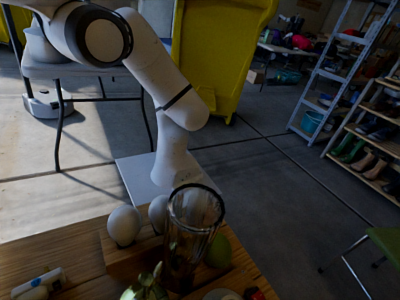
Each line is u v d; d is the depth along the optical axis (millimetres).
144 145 1907
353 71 2013
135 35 456
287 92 4203
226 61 2060
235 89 2218
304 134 2546
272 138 2508
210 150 2051
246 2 1687
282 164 2106
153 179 838
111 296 353
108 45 367
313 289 1171
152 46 490
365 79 2317
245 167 1944
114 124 2081
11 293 304
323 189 1913
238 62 2074
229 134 2379
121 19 402
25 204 1233
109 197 1387
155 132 2112
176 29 1845
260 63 6030
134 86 2927
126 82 2984
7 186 1303
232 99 2284
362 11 7144
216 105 2312
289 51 3608
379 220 1730
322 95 2582
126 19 441
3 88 2205
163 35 5179
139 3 4674
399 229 1035
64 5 373
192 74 2110
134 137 1974
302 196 1779
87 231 432
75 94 2410
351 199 1878
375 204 1889
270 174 1935
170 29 5177
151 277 256
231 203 1558
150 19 4842
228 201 1568
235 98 2280
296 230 1477
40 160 1523
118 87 2796
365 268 1343
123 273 384
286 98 3874
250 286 388
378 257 1432
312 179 2003
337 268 1304
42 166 1483
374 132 2120
